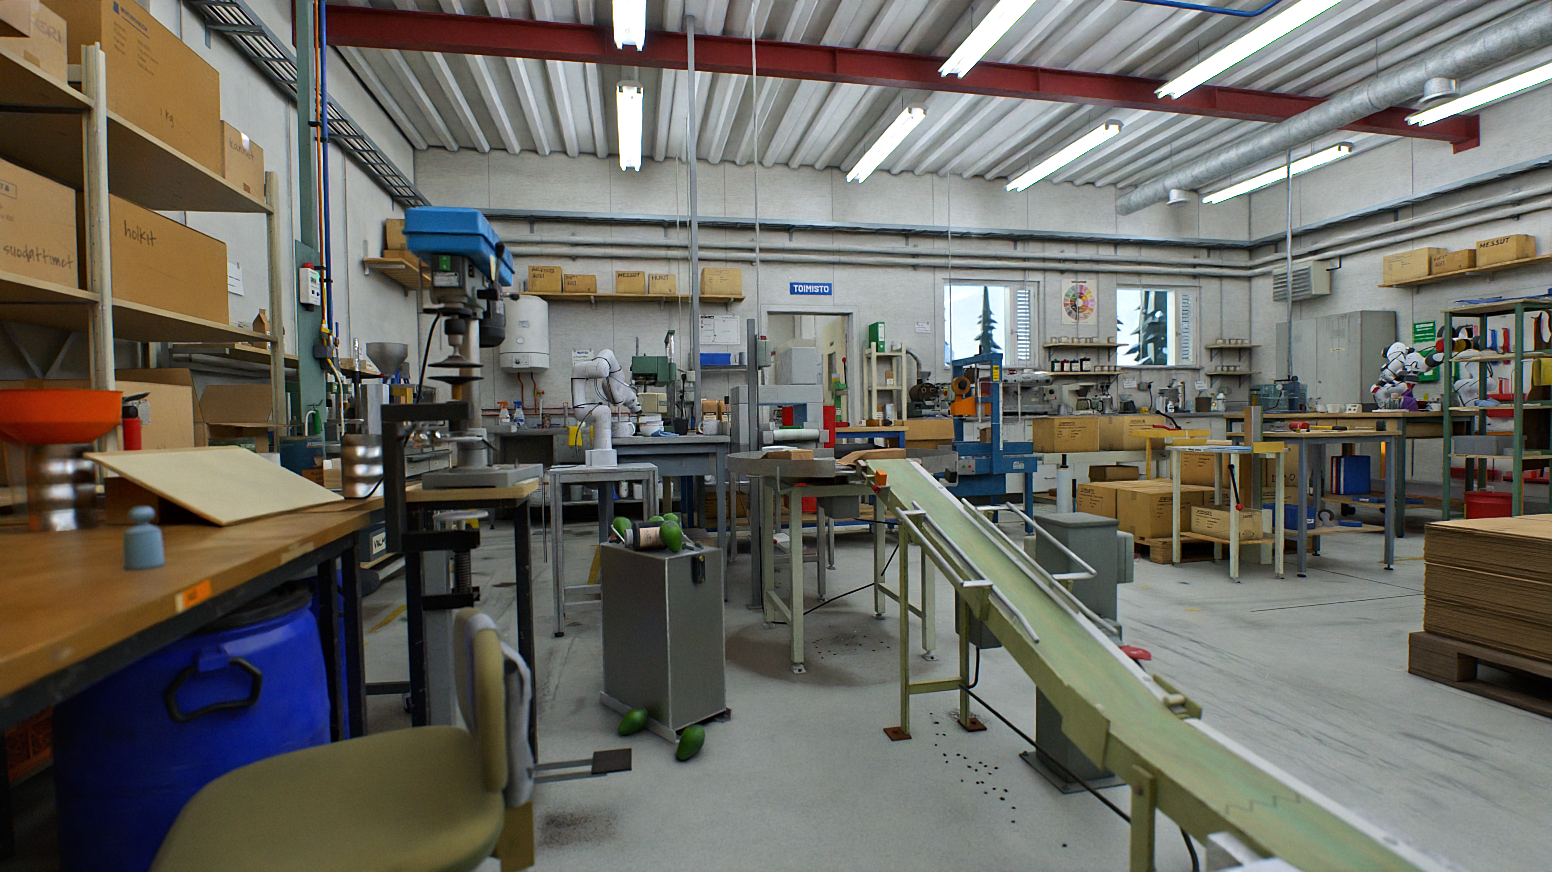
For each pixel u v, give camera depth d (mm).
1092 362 7750
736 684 2346
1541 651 1969
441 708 1451
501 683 878
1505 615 2055
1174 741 1070
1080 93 5138
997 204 7468
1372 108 4630
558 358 6612
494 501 1558
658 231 6765
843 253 7141
